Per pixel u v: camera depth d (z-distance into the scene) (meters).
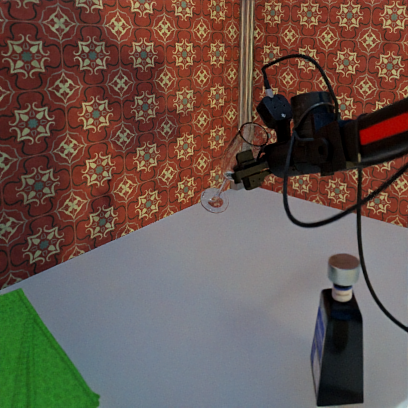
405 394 0.539
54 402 0.411
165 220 0.980
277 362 0.578
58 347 0.478
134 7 0.838
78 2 0.738
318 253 0.873
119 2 0.808
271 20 1.109
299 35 1.075
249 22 1.117
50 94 0.720
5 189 0.681
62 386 0.430
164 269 0.783
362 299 0.729
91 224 0.827
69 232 0.789
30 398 0.408
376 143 0.446
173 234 0.916
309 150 0.551
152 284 0.735
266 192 1.188
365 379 0.558
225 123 1.138
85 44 0.761
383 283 0.780
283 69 1.116
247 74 1.143
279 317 0.670
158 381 0.536
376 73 0.991
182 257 0.827
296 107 0.591
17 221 0.704
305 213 1.064
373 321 0.674
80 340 0.597
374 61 0.989
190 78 1.000
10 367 0.435
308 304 0.706
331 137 0.515
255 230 0.957
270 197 1.153
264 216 1.033
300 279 0.777
